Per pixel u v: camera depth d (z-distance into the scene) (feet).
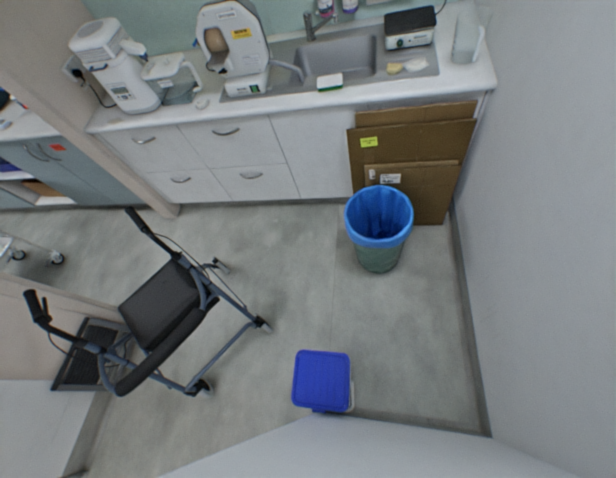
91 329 5.118
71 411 4.937
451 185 4.941
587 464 2.168
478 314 4.337
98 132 5.160
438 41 4.219
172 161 5.771
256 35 3.932
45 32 4.609
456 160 4.538
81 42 4.032
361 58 5.008
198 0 4.935
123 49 4.281
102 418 5.468
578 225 2.200
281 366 5.291
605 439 1.994
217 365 5.542
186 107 4.791
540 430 2.758
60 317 4.761
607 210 1.934
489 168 3.874
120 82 4.466
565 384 2.382
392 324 5.231
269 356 5.419
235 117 4.542
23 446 4.292
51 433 4.647
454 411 4.452
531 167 2.839
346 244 6.178
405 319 5.224
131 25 5.425
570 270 2.293
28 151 5.868
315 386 4.149
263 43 4.029
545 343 2.640
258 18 3.870
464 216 4.986
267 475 1.368
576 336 2.240
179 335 3.233
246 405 5.104
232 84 4.443
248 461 1.545
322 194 6.248
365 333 5.256
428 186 5.031
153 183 6.556
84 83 5.041
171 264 4.727
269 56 4.276
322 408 3.984
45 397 4.558
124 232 7.726
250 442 1.969
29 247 8.231
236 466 1.442
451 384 4.621
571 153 2.273
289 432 2.496
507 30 3.354
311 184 5.972
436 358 4.833
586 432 2.167
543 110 2.641
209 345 5.762
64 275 7.454
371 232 5.800
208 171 5.942
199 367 5.596
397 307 5.352
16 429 4.209
